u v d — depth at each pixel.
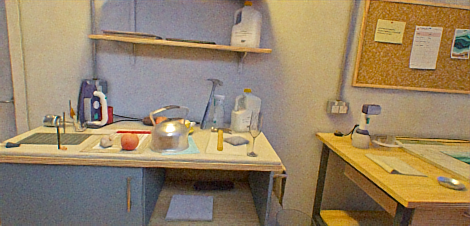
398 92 1.812
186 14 1.586
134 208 1.150
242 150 1.226
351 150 1.468
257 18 1.403
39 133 1.238
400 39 1.721
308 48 1.694
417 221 1.032
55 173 1.087
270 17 1.633
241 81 1.698
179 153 1.128
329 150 1.728
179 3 1.570
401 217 1.024
